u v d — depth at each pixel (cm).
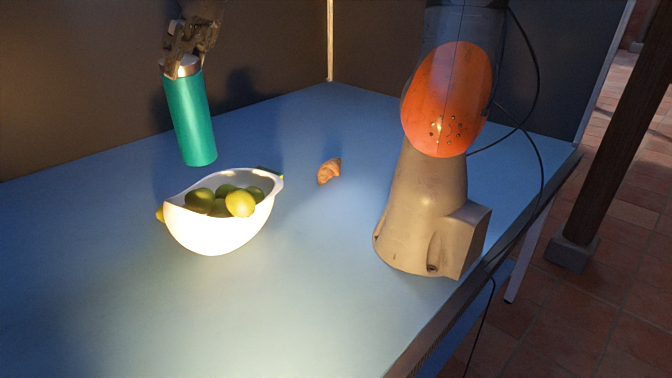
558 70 136.4
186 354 68.4
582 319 179.6
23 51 112.6
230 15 156.8
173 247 93.5
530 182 118.7
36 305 78.2
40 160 126.3
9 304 78.5
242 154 136.7
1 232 99.0
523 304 187.4
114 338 71.4
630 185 282.3
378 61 188.4
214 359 67.5
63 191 116.1
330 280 83.7
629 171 300.6
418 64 65.5
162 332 72.4
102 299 79.5
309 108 177.0
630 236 231.6
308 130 154.9
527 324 177.3
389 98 188.4
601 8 121.2
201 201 84.3
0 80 111.3
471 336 172.0
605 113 408.0
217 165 129.7
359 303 78.1
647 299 189.6
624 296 191.5
